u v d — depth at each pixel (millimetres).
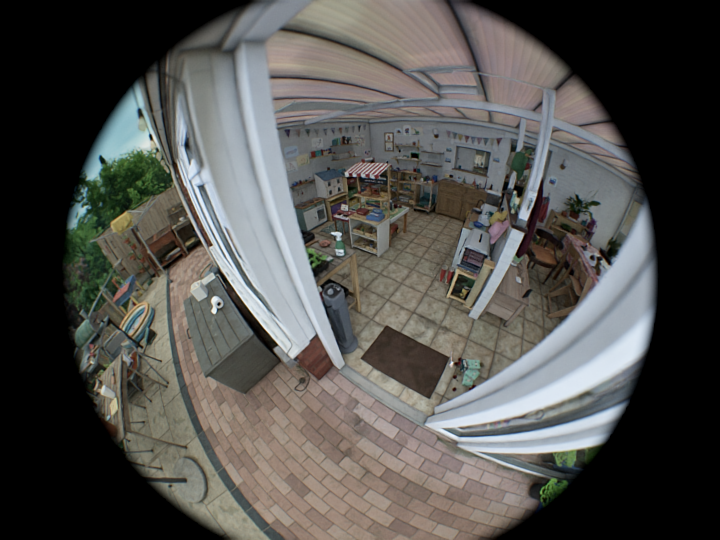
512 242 1080
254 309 1272
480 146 2611
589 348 145
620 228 1113
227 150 356
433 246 2836
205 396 1164
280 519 448
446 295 2032
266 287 680
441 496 576
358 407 1210
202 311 1330
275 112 1303
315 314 888
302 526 429
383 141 3866
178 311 2026
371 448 948
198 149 323
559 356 226
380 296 2112
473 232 1702
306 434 1034
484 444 595
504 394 376
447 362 1415
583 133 513
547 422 285
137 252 2475
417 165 3761
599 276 980
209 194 1919
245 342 1121
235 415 1082
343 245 1341
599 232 1588
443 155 3243
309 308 861
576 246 1447
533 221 1059
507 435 447
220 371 985
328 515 526
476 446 646
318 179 3267
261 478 699
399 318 1854
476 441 665
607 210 1274
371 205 2844
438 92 1063
